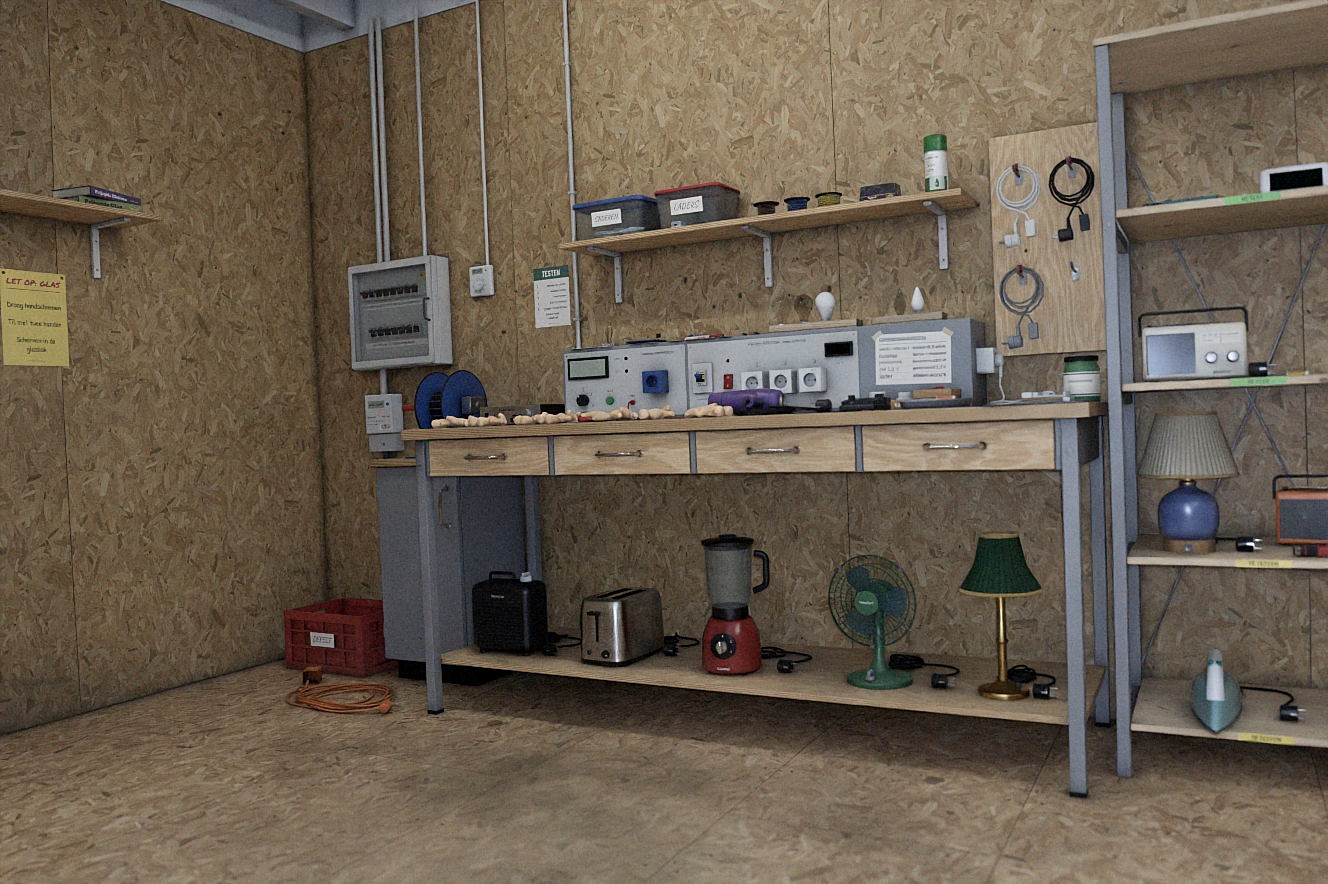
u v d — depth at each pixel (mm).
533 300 3681
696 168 3352
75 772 2704
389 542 3562
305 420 4150
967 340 2761
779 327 3044
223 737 2986
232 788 2547
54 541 3228
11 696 3094
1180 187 2679
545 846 2132
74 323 3304
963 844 2053
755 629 2849
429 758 2734
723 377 3108
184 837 2239
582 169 3561
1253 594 2635
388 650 3585
